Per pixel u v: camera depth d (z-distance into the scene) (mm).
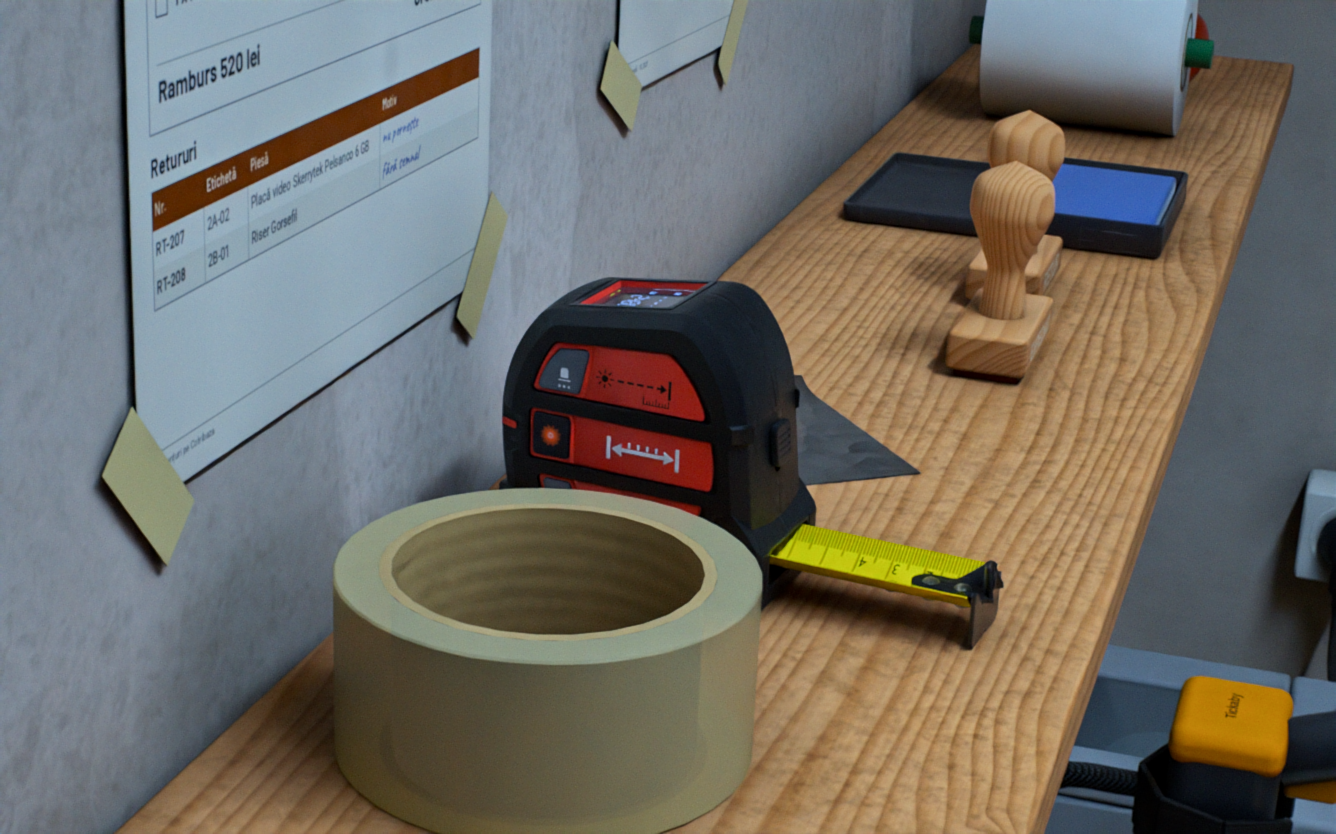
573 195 791
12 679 489
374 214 630
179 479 544
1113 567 705
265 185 565
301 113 579
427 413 693
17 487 480
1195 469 1661
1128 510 748
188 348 539
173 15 510
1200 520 1672
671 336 643
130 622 536
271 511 600
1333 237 1579
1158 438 813
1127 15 1220
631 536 600
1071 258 1024
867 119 1225
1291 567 1662
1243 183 1168
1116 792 1124
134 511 525
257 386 577
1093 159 1201
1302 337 1607
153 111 508
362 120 614
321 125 591
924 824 555
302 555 622
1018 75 1244
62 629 506
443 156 671
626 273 861
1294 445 1633
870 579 652
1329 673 1605
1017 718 609
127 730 541
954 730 601
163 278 523
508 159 727
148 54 502
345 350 625
